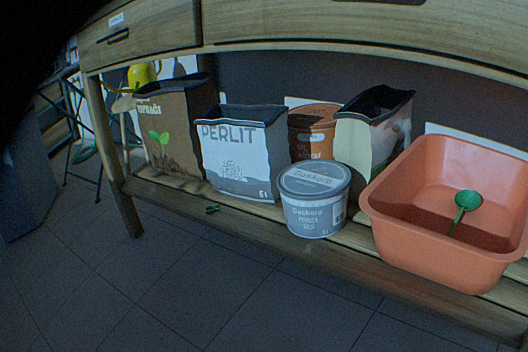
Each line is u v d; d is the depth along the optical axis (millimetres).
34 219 1168
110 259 1085
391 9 329
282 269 1082
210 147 820
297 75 1051
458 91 893
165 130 853
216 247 1134
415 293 740
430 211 912
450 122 974
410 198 914
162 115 819
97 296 973
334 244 820
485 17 296
